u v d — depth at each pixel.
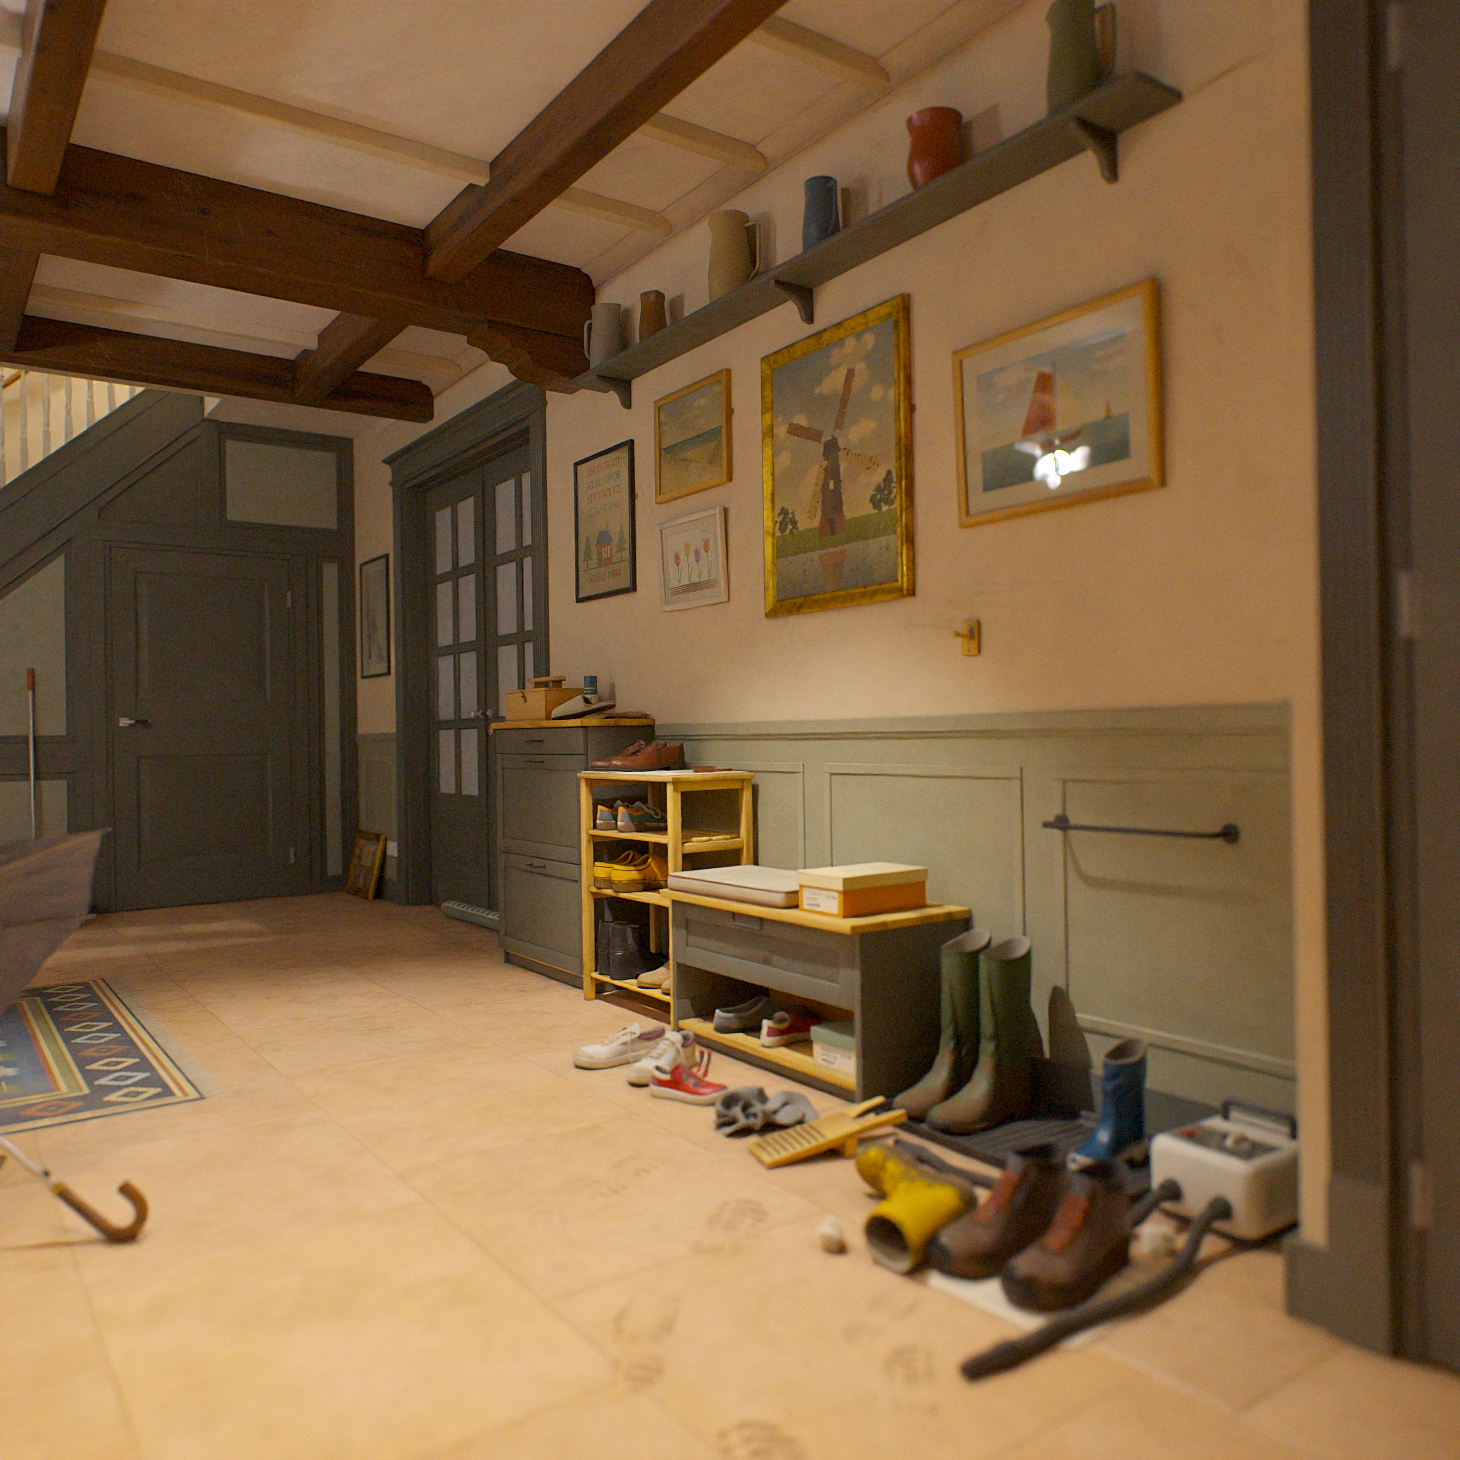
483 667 5.864
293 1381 1.684
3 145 3.508
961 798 3.084
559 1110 2.886
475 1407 1.611
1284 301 1.835
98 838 2.397
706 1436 1.536
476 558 5.955
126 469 6.469
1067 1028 2.809
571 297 4.620
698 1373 1.688
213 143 3.631
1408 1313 1.698
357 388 5.882
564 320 4.600
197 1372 1.712
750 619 3.845
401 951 5.087
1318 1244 1.805
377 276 4.167
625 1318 1.851
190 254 3.810
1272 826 2.382
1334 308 1.745
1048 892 2.852
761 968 3.170
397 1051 3.457
